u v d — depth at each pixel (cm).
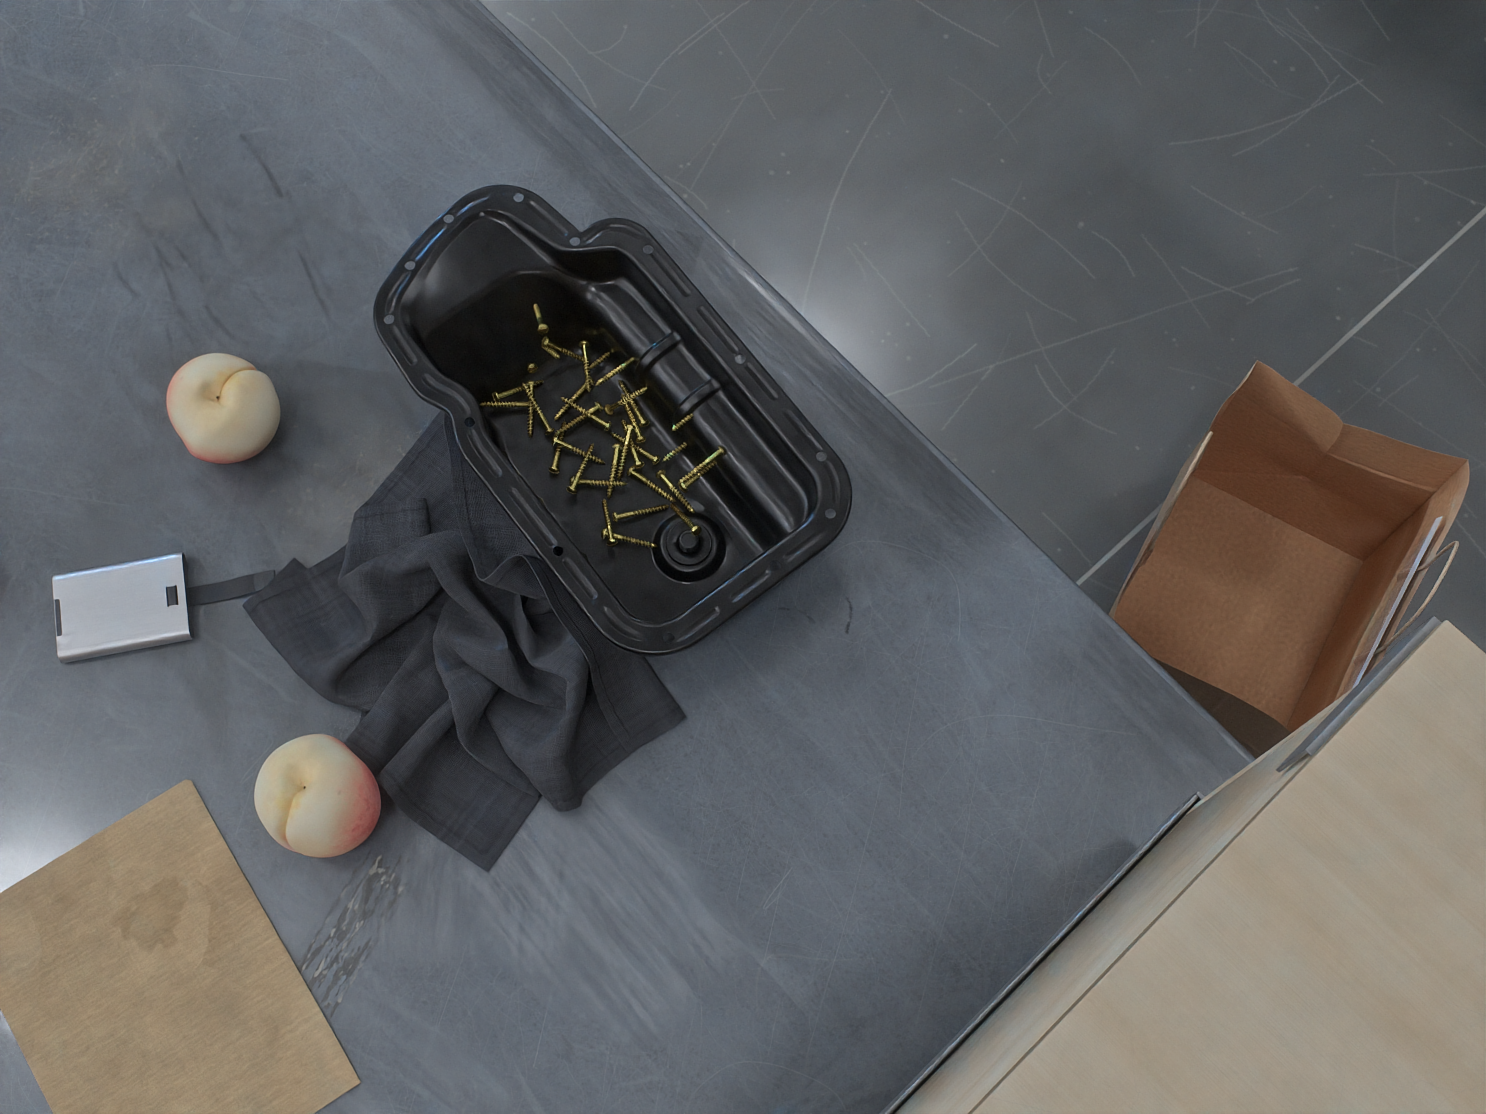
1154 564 184.9
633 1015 111.0
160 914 113.4
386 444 123.8
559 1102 109.4
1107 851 113.8
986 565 120.2
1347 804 65.6
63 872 114.3
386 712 115.3
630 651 111.1
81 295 127.9
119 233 129.5
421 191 130.2
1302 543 185.4
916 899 113.0
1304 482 177.3
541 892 113.6
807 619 119.1
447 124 132.0
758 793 115.4
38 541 121.8
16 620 120.0
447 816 115.1
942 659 118.1
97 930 113.1
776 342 125.8
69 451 124.0
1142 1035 63.1
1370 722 66.6
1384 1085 62.4
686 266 127.9
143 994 111.8
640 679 117.3
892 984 111.3
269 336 126.6
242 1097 109.7
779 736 116.6
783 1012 110.9
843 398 124.3
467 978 111.9
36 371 126.0
